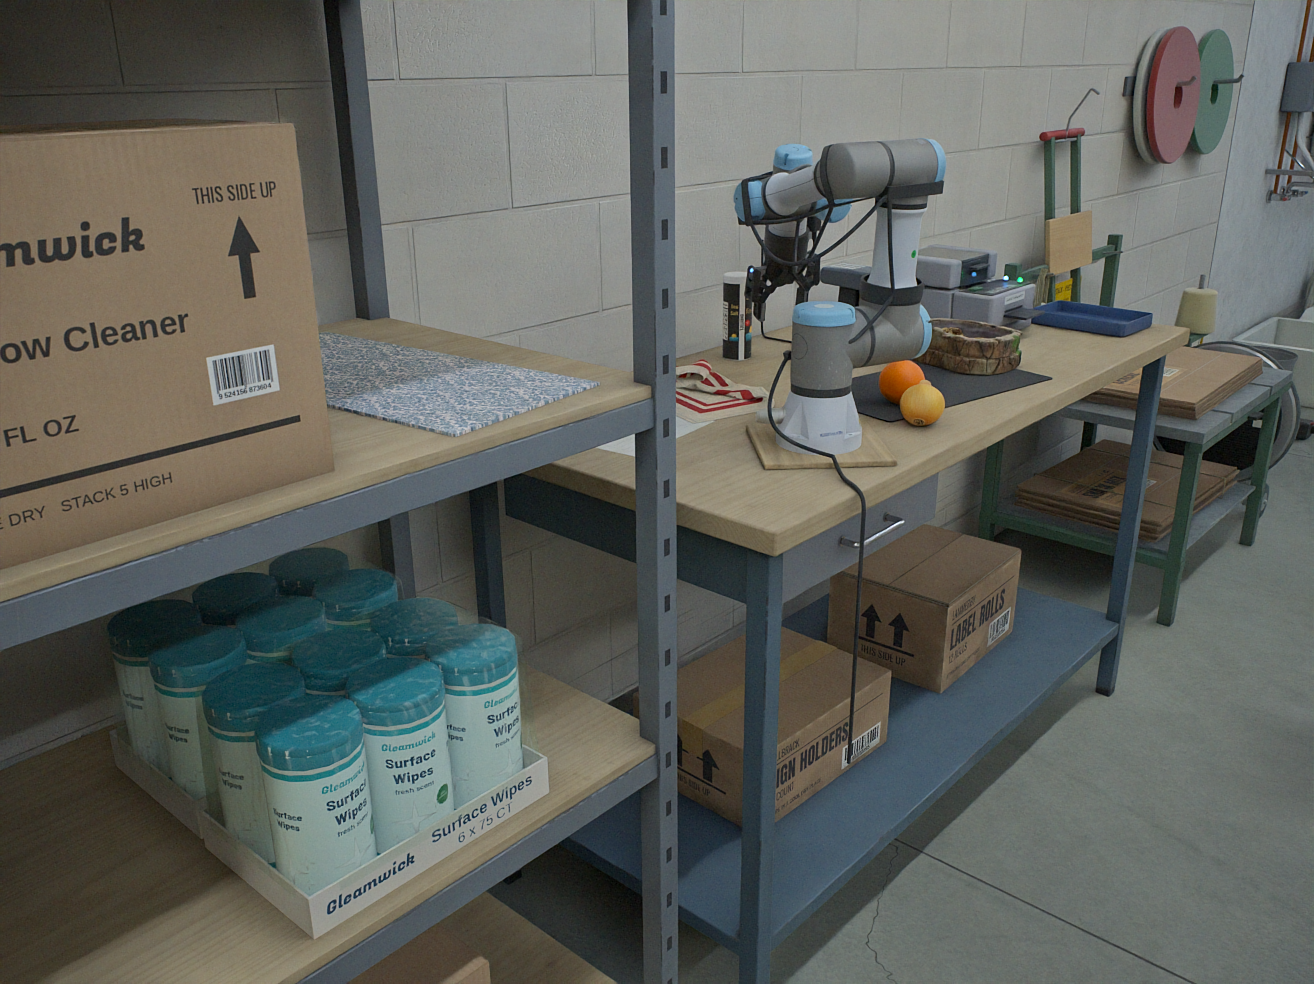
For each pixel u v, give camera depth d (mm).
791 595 1546
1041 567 3443
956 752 2179
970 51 2850
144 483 905
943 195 2917
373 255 1625
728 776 1958
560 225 1959
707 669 2167
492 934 1833
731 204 2290
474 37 1738
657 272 1251
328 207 1621
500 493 2001
